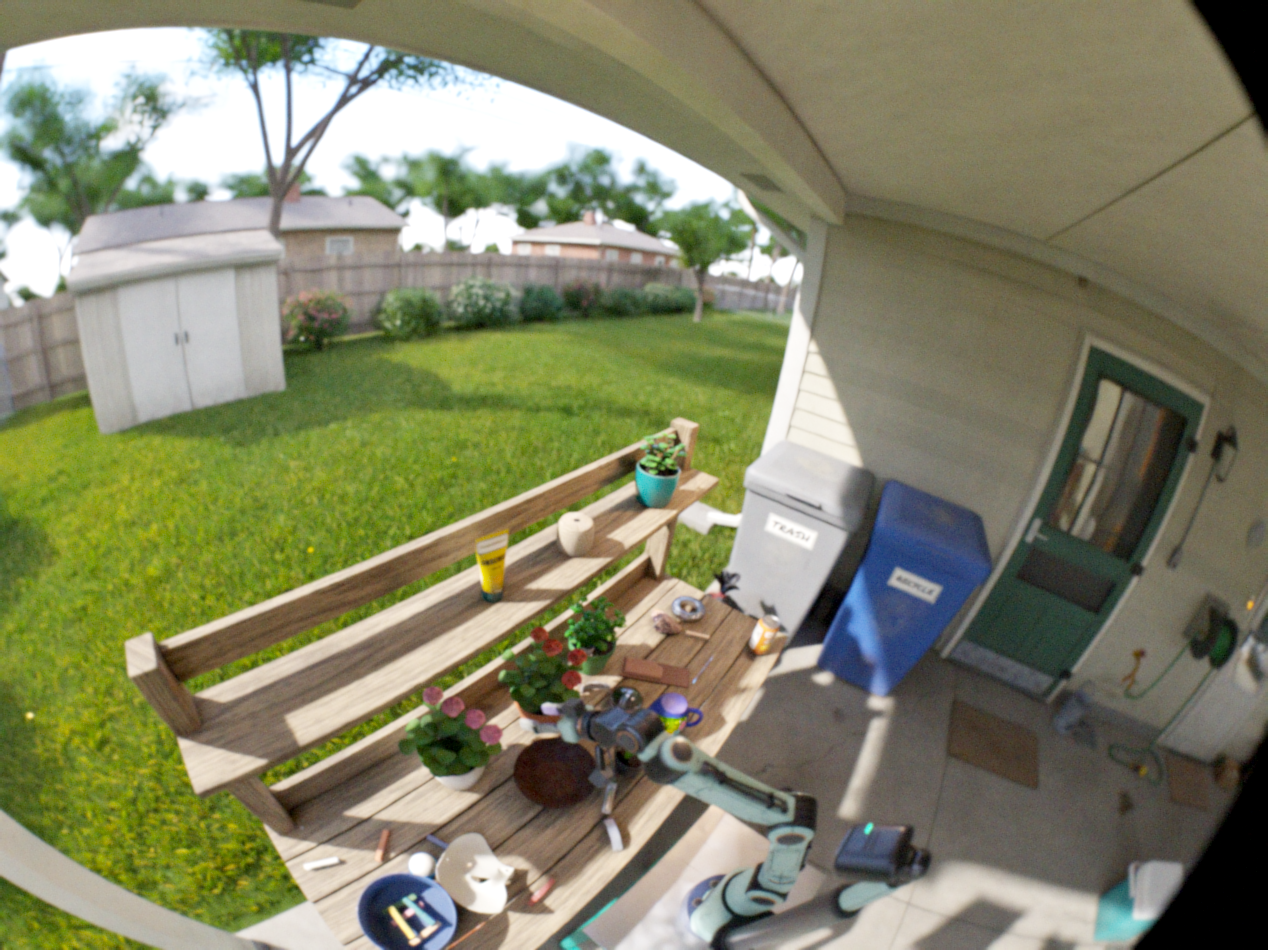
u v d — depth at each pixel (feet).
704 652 3.840
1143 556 3.050
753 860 2.264
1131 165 1.007
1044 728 3.961
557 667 2.919
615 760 2.624
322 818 2.056
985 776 3.687
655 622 4.076
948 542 4.632
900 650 5.325
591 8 1.487
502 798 2.458
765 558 6.778
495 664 3.287
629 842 2.175
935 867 2.678
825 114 3.258
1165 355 2.534
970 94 1.740
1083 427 3.979
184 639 1.416
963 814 3.256
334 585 1.955
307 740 1.491
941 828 3.207
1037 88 1.165
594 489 3.417
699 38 2.073
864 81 2.319
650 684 3.495
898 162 3.828
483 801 2.420
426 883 1.767
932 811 3.527
